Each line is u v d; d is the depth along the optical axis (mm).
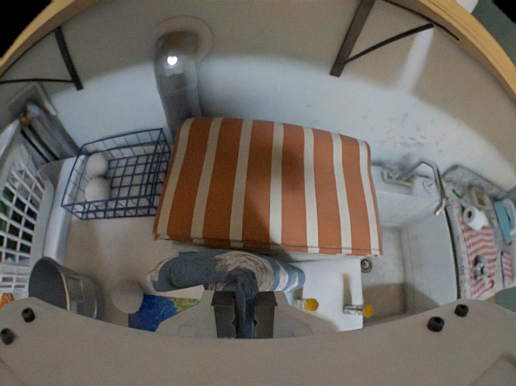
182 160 292
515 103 185
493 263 613
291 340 50
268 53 315
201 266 121
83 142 470
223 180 291
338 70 342
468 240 615
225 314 82
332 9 197
